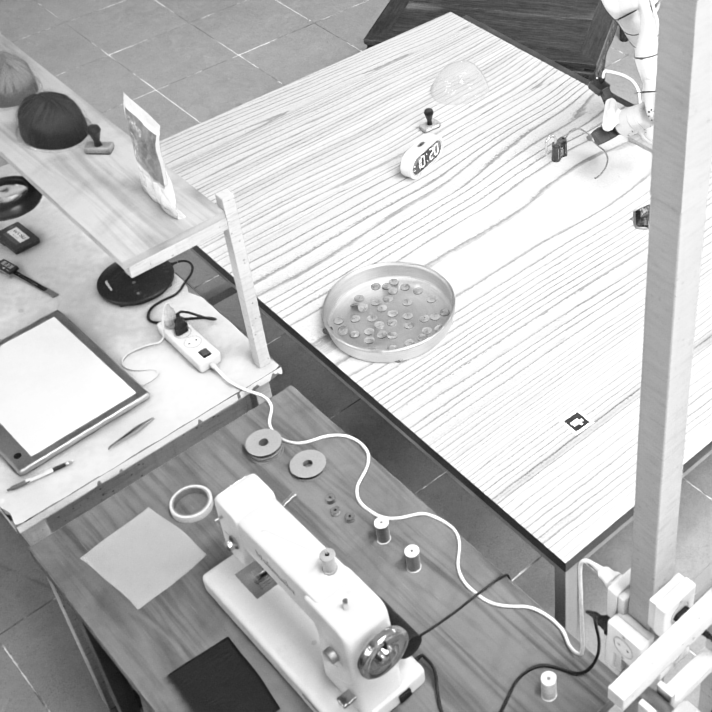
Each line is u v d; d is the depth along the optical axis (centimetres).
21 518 252.3
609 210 331.0
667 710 179.8
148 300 304.0
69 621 279.0
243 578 239.7
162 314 287.9
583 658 232.0
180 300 305.5
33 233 326.2
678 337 154.9
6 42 311.9
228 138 357.3
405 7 505.5
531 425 269.6
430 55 395.3
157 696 225.4
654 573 185.2
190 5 591.3
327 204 332.5
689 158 136.7
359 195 335.8
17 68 287.5
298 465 267.0
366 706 216.4
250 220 326.8
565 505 252.3
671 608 186.6
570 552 243.1
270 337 409.0
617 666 207.3
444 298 302.3
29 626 322.1
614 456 262.7
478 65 390.5
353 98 374.7
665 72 132.0
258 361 285.5
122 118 513.1
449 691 226.5
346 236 321.6
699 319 297.0
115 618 238.3
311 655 226.6
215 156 350.1
